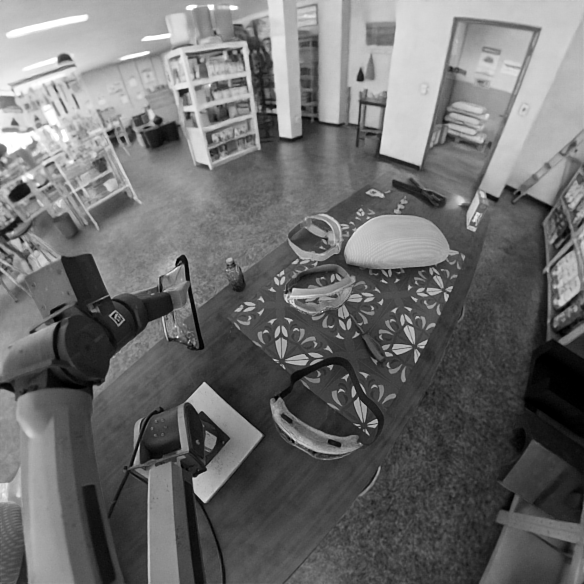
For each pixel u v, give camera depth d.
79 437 0.112
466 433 1.050
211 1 2.860
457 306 0.547
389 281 0.610
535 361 1.142
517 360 1.271
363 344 0.502
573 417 0.801
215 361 0.495
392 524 0.823
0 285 2.142
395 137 3.086
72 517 0.078
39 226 3.131
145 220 2.642
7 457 0.929
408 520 0.824
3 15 1.098
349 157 3.490
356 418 0.405
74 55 3.427
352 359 0.482
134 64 6.662
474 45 3.281
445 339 0.493
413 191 0.932
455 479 0.910
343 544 0.788
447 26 1.653
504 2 1.174
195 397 0.426
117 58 5.369
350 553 0.758
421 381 0.438
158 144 5.112
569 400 0.945
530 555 0.549
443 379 1.271
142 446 0.239
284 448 0.379
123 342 0.229
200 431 0.288
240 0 3.051
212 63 2.447
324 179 2.952
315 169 3.184
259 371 0.478
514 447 0.944
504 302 1.585
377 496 0.919
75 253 2.371
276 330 0.537
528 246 2.019
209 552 0.263
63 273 0.161
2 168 2.978
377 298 0.578
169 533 0.152
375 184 0.971
